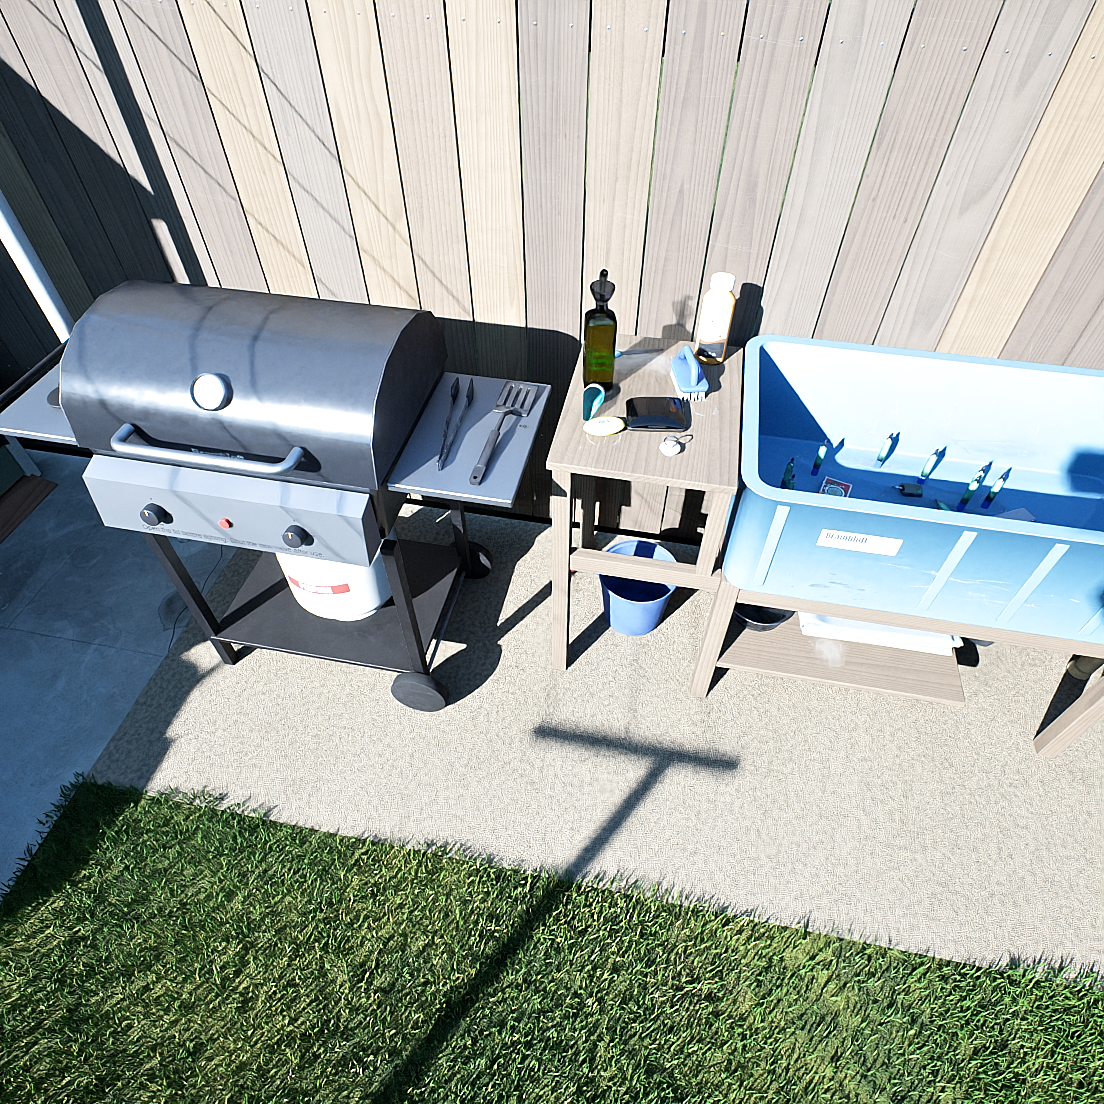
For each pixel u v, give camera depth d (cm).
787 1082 138.2
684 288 167.9
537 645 205.4
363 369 127.4
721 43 131.6
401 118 151.9
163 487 137.1
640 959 151.8
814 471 177.1
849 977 150.2
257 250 182.1
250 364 129.4
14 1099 135.5
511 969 150.7
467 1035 142.8
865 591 148.5
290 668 199.6
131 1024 143.6
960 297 157.7
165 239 184.9
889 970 151.1
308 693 194.3
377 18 140.0
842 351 166.3
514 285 175.7
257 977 149.3
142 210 180.0
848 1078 138.7
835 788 177.7
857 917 158.0
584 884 162.1
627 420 148.2
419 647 175.2
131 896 159.6
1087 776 180.4
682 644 206.1
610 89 140.5
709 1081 138.2
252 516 137.2
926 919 157.8
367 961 151.4
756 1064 140.1
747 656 182.3
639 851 167.1
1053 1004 146.9
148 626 208.7
